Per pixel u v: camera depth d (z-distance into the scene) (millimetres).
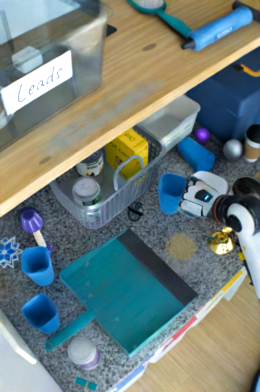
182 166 1080
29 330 830
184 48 632
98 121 561
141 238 956
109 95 593
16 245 954
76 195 893
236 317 1690
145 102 582
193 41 633
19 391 336
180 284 881
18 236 968
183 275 896
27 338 819
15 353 524
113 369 778
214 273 895
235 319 1685
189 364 1581
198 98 1092
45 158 525
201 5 754
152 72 623
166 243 946
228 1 765
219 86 1000
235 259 913
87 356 672
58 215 1001
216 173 1062
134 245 940
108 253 931
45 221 992
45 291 883
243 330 1654
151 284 882
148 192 1033
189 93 1114
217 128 1101
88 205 907
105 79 616
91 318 796
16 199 500
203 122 1143
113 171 1072
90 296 871
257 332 1644
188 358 1596
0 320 570
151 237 956
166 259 921
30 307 785
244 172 1062
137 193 997
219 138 1122
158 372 1567
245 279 1794
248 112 1009
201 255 924
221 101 1017
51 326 778
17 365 453
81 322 785
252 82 1005
